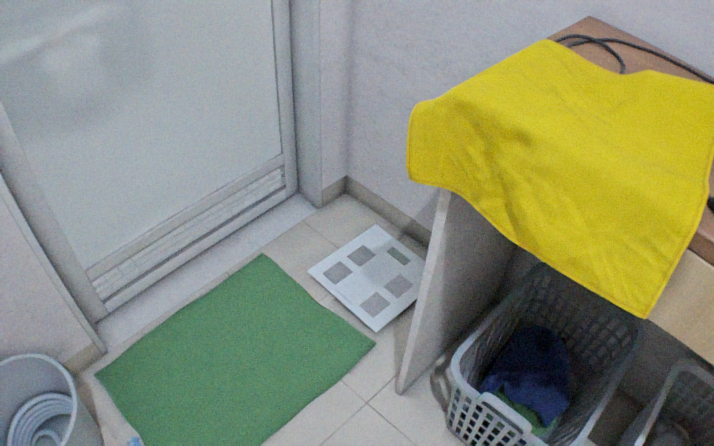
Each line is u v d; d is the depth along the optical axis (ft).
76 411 2.827
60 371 3.054
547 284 3.993
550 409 3.183
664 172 1.512
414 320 3.095
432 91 3.853
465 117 1.864
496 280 4.146
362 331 4.308
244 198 5.334
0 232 2.658
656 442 3.010
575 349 4.124
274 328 4.263
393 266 4.728
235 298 4.455
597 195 1.578
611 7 2.464
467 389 2.946
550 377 3.364
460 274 3.146
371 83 4.303
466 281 3.366
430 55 3.663
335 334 4.236
